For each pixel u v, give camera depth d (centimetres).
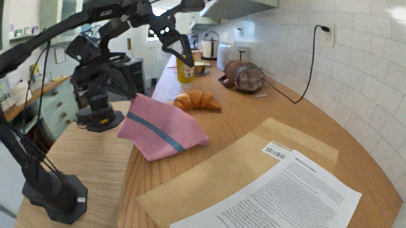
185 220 15.0
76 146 46.4
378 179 12.8
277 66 71.7
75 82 18.4
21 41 44.9
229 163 24.6
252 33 90.3
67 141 48.2
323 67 39.9
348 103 31.1
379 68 15.2
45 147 88.1
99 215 24.1
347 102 31.5
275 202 16.6
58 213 18.5
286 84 66.8
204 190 19.7
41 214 15.0
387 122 15.1
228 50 72.9
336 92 36.1
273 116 39.9
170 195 18.7
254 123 36.6
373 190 11.3
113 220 23.9
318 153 25.1
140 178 21.4
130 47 266.1
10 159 34.3
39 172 18.4
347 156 22.9
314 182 18.7
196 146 29.1
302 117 39.8
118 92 25.1
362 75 22.8
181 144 26.4
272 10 57.8
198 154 27.1
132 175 21.8
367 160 19.6
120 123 62.9
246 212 15.9
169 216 15.5
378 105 18.4
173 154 26.2
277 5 50.7
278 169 22.7
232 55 73.7
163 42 23.1
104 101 58.6
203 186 20.4
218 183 20.9
